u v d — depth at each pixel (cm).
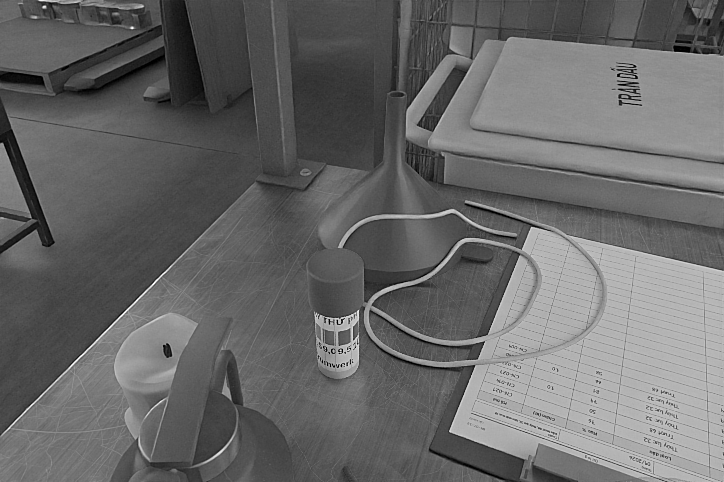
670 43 107.0
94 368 47.6
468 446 41.2
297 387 46.0
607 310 53.0
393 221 56.3
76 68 342.2
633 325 51.3
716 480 39.0
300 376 46.9
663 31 126.5
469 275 57.8
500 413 43.5
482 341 49.5
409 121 82.4
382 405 44.6
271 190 71.5
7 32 388.9
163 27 283.3
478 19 131.6
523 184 75.4
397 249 55.9
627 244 62.2
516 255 60.0
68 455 40.9
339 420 43.4
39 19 416.5
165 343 40.6
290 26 373.2
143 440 27.3
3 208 208.6
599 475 38.1
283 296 55.1
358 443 41.8
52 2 406.9
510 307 53.3
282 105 68.4
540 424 42.7
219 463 26.9
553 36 123.2
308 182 72.4
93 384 46.2
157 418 28.3
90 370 47.4
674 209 70.8
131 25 393.8
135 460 28.7
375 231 56.4
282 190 71.6
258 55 65.3
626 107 78.0
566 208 68.2
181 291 55.7
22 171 192.5
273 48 64.3
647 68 91.1
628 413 43.5
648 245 62.1
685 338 50.0
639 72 89.5
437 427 42.9
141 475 21.4
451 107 83.1
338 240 58.1
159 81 326.4
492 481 39.3
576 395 44.9
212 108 302.2
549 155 70.9
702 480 39.0
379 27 120.8
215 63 299.8
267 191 71.3
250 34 64.3
